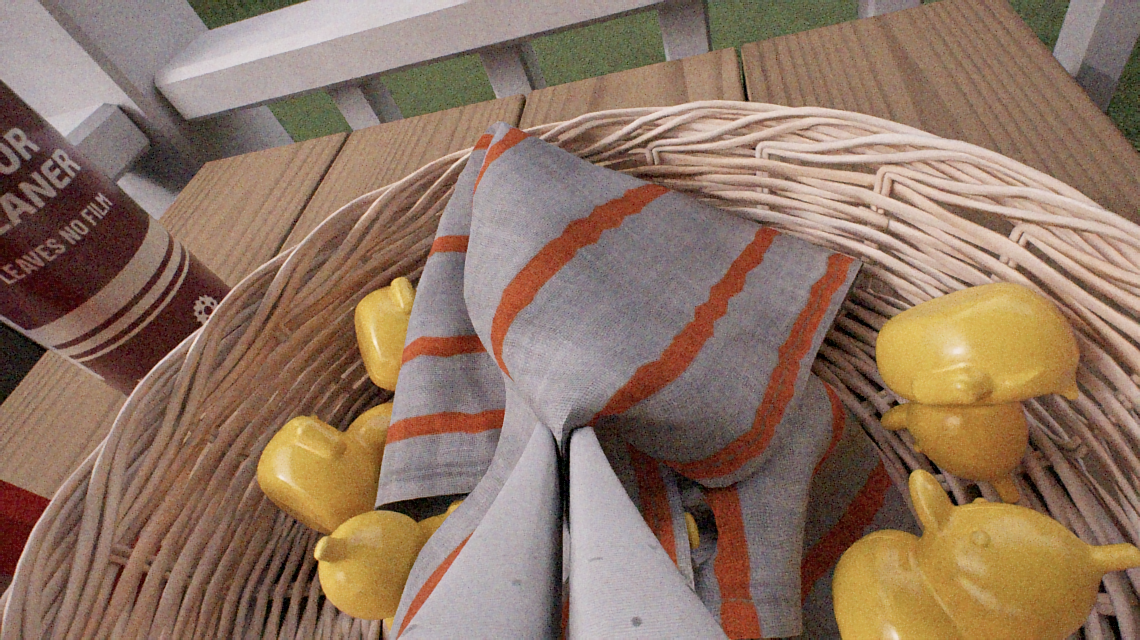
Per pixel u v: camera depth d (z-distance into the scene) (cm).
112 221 21.9
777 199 18.2
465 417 15.6
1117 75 37.7
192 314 24.7
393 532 12.9
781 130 16.5
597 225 14.4
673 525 10.5
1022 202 13.0
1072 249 11.9
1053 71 23.6
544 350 11.0
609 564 5.5
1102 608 11.7
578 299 12.0
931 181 14.3
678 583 5.2
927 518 9.9
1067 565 8.8
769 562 10.5
